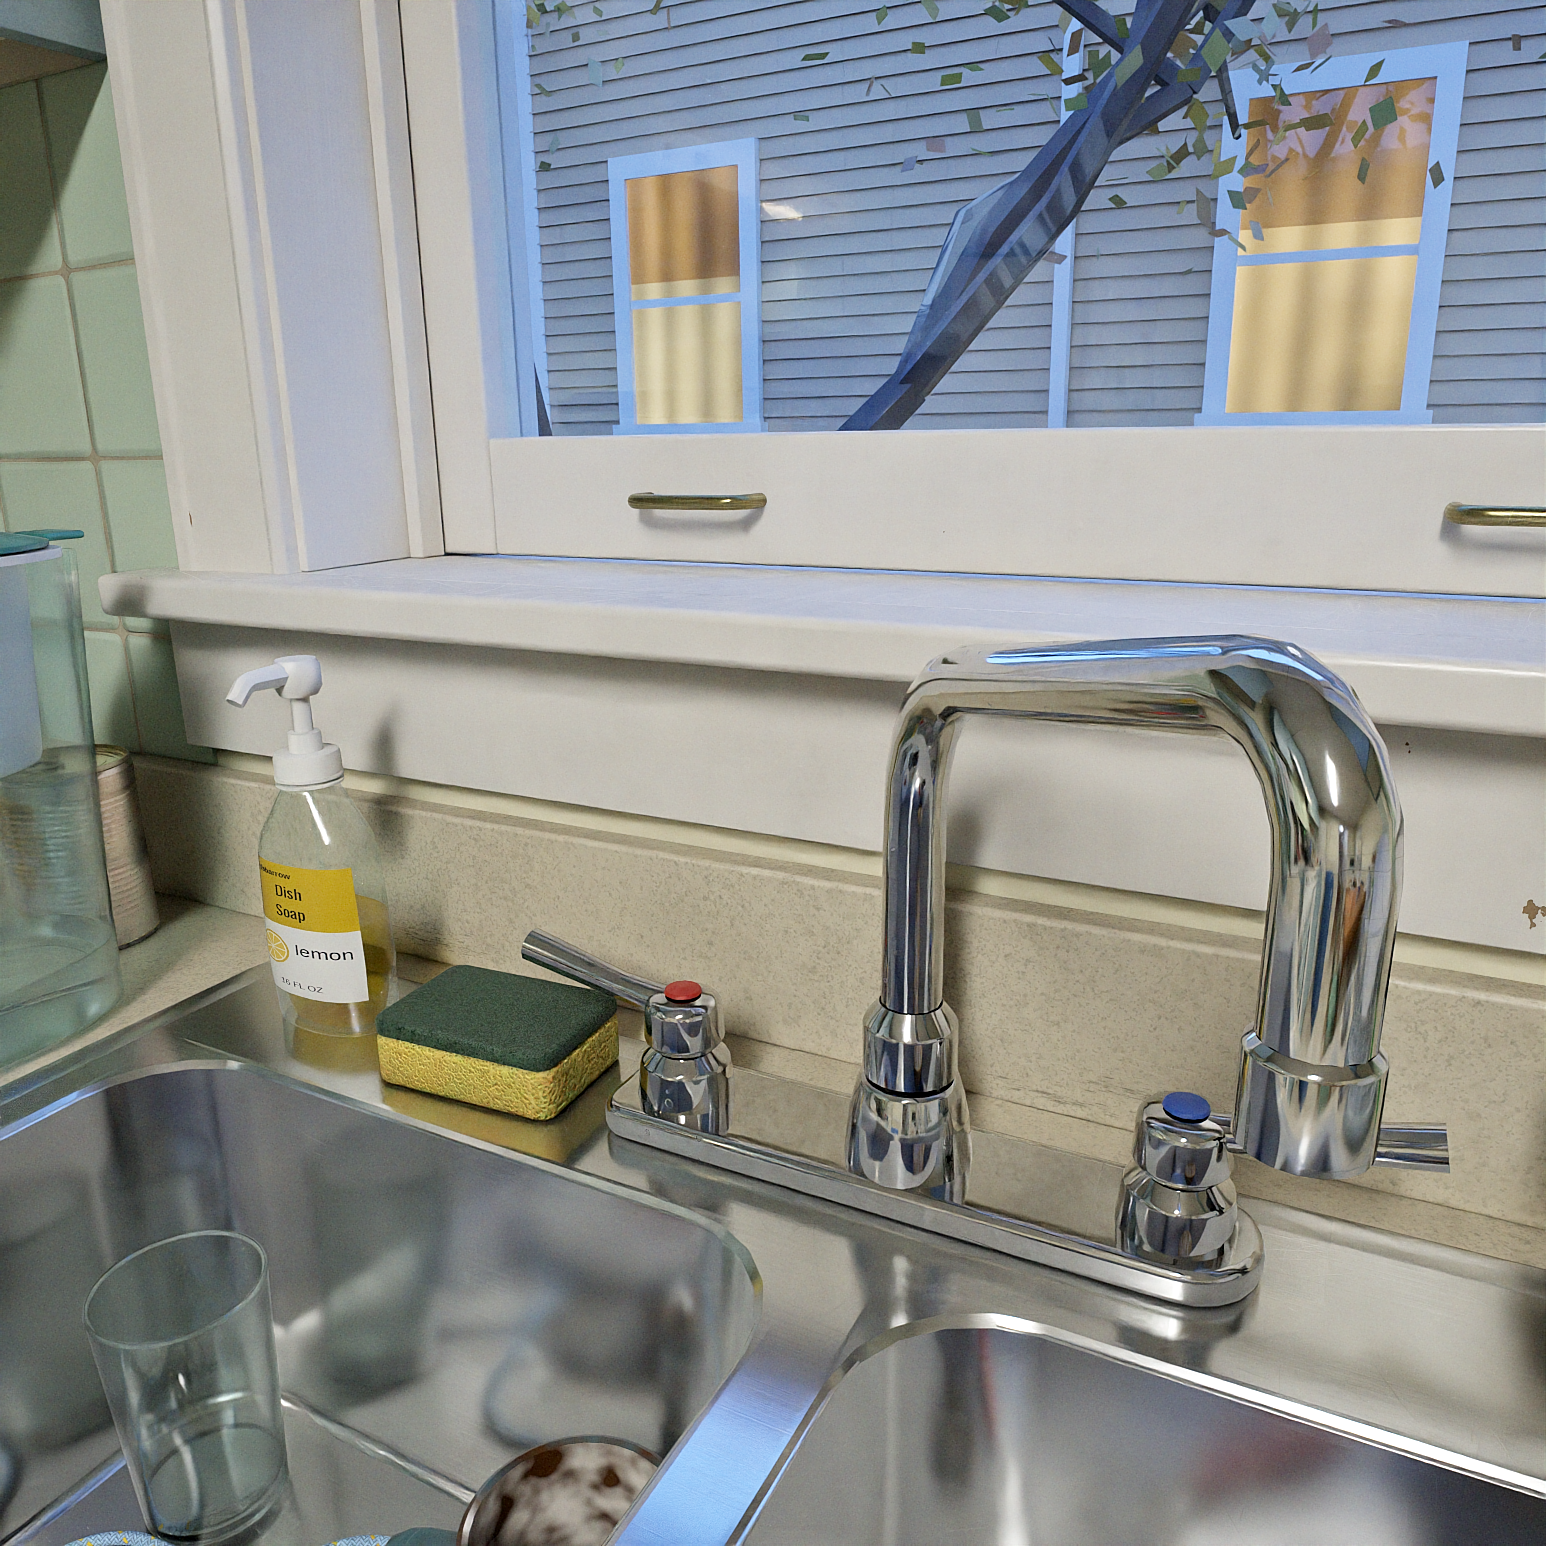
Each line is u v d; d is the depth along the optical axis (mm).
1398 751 415
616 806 585
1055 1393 386
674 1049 479
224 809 720
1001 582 566
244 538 664
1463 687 369
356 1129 526
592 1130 500
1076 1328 384
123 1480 545
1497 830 407
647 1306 464
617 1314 472
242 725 702
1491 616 447
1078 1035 494
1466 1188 436
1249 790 443
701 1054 483
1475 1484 329
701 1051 481
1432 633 413
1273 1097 206
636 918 589
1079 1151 483
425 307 703
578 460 680
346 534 684
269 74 603
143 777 751
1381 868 192
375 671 639
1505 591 485
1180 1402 366
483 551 729
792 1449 343
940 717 372
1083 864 480
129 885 690
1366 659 381
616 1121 489
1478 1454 332
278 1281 576
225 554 674
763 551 640
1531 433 467
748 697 534
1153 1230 396
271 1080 548
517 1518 442
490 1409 520
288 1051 568
